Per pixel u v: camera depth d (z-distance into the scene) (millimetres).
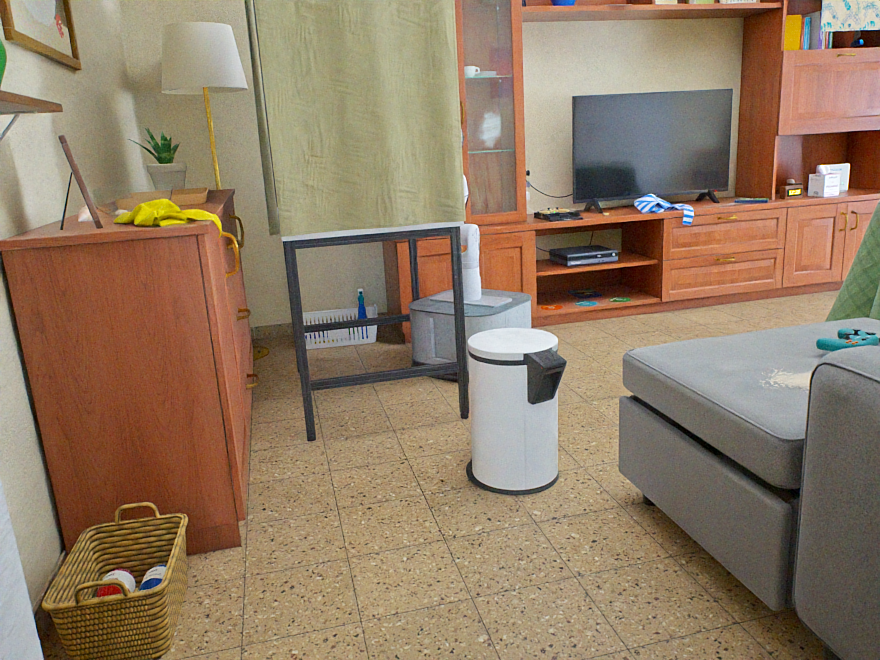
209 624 1533
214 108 3520
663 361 1724
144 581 1585
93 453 1683
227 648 1456
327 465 2265
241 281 3013
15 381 1561
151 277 1621
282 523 1930
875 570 1095
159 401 1692
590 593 1562
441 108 2260
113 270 1598
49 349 1605
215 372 1708
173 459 1733
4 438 1467
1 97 1167
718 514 1501
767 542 1351
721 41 4087
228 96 3522
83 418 1658
